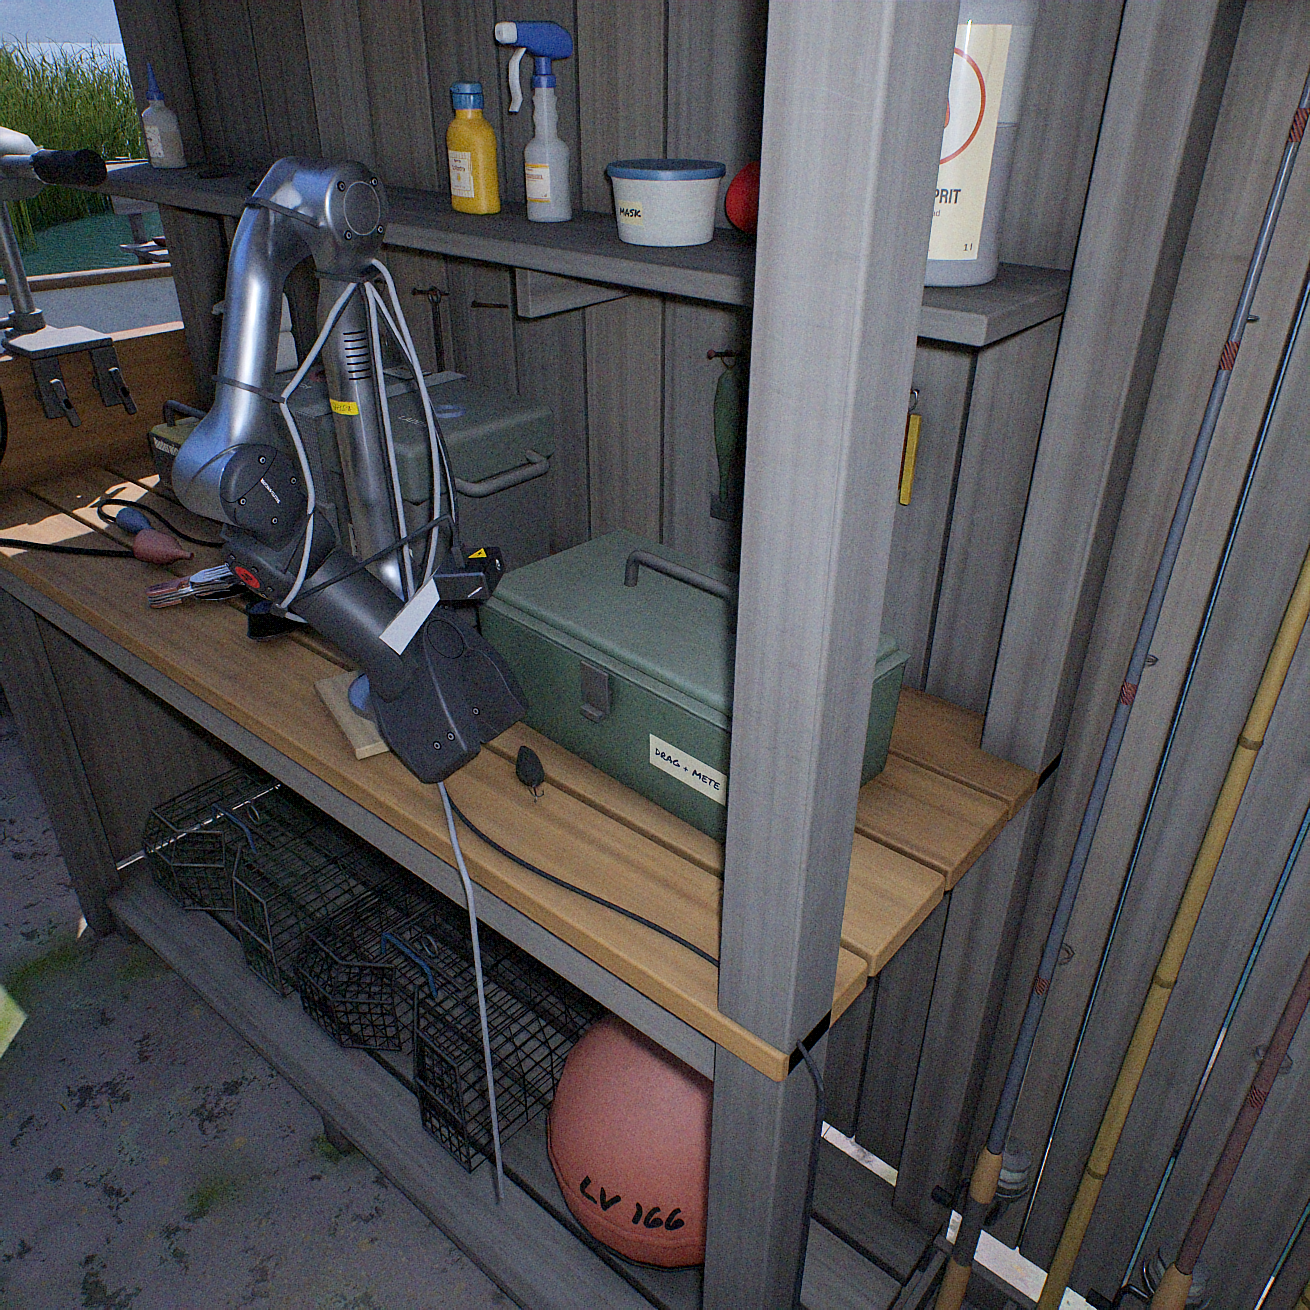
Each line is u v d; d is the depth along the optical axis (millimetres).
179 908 1820
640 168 900
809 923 647
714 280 829
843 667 562
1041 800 1007
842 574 525
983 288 777
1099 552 876
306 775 1061
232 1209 1437
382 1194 1456
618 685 889
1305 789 878
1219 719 903
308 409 1124
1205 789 934
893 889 830
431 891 1749
